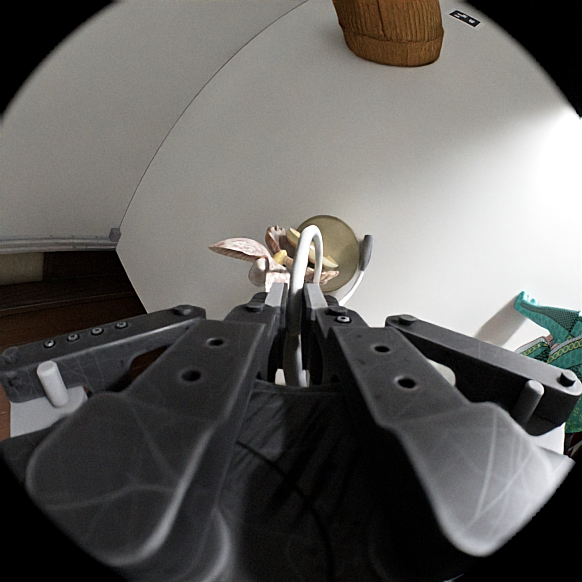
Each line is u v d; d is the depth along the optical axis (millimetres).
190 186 418
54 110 170
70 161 289
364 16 150
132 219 508
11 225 229
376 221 297
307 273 216
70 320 504
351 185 304
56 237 368
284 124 332
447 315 268
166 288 464
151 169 470
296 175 334
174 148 434
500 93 172
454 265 260
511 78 144
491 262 236
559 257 178
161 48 237
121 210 507
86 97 212
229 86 368
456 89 211
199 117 402
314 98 307
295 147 329
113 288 708
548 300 194
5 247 225
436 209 262
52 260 465
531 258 206
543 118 137
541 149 162
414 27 139
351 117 290
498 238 228
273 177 348
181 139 425
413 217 276
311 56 295
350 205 308
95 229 474
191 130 412
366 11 138
